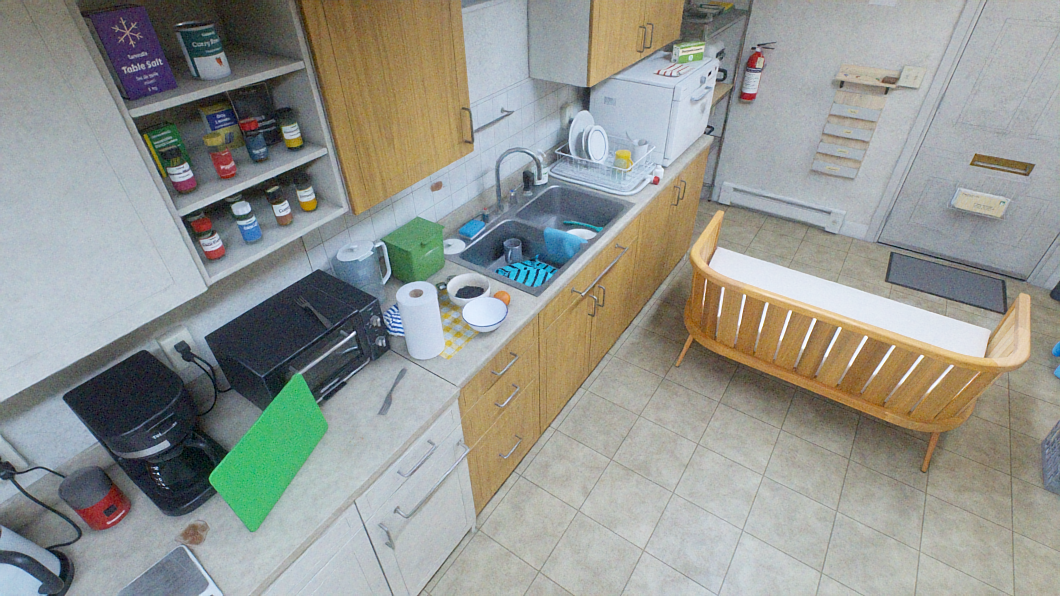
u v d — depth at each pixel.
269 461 1.324
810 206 3.957
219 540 1.283
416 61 1.477
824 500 2.300
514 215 2.477
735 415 2.668
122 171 0.981
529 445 2.391
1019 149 3.144
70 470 1.366
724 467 2.436
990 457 2.450
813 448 2.507
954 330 2.489
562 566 2.102
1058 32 2.809
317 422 1.487
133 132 0.991
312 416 1.466
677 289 3.482
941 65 3.135
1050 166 3.105
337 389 1.603
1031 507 2.256
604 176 2.777
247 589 1.193
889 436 2.551
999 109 3.103
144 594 1.172
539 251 2.459
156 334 1.462
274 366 1.415
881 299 2.700
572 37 2.263
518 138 2.580
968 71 3.094
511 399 2.062
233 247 1.309
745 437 2.563
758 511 2.266
